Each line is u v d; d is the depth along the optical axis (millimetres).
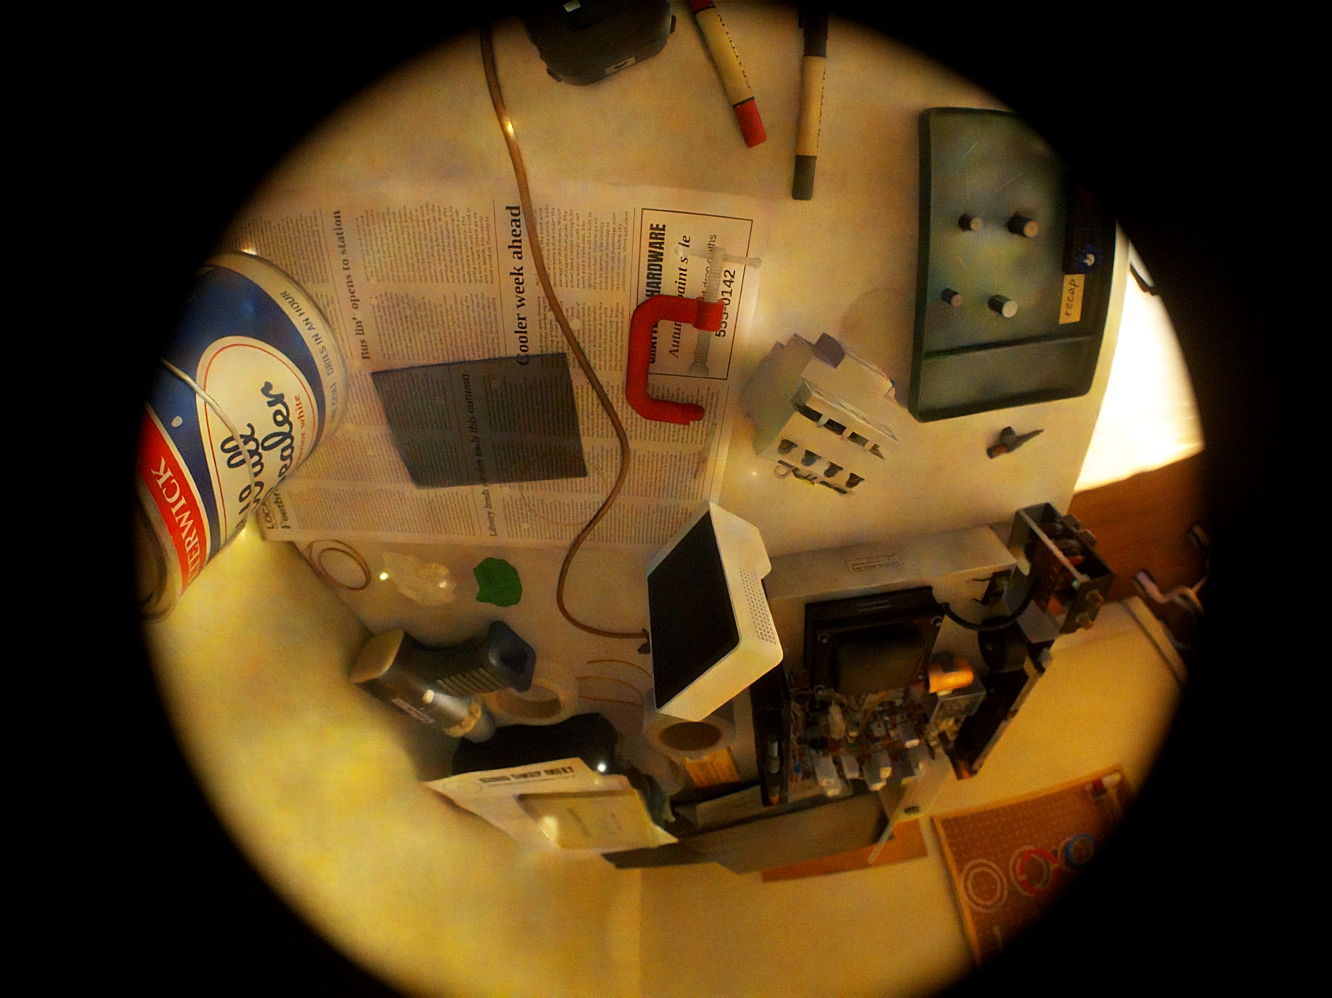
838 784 585
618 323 310
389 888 461
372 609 482
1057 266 282
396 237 268
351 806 446
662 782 770
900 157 249
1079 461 387
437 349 315
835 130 241
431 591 458
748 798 733
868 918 1166
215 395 207
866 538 438
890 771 552
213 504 211
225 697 340
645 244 280
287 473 290
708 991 1107
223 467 214
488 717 576
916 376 324
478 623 499
